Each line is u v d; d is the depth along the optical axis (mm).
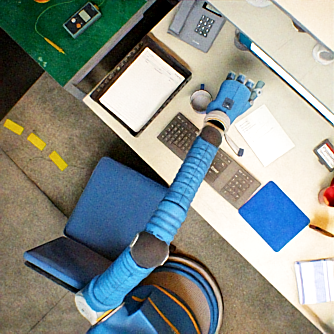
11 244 2679
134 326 1597
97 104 1918
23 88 2738
